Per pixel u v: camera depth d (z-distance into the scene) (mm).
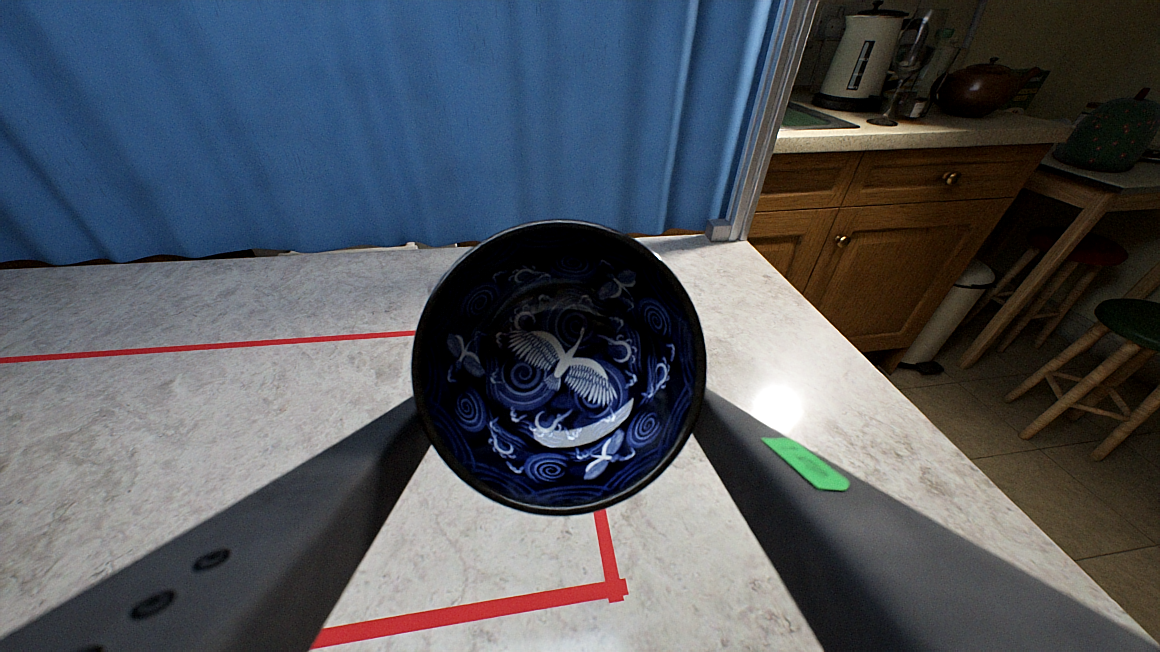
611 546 375
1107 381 1346
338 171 731
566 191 813
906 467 445
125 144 647
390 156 729
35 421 474
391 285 708
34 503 400
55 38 563
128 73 608
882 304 1359
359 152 703
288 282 710
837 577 66
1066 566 370
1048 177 1348
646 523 392
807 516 76
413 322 628
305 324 620
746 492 98
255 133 658
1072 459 1337
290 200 728
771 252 1150
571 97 709
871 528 72
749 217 832
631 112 729
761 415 498
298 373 540
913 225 1173
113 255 741
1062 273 1536
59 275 714
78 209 689
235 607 57
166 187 696
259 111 643
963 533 391
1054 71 1564
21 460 435
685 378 132
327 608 75
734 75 717
